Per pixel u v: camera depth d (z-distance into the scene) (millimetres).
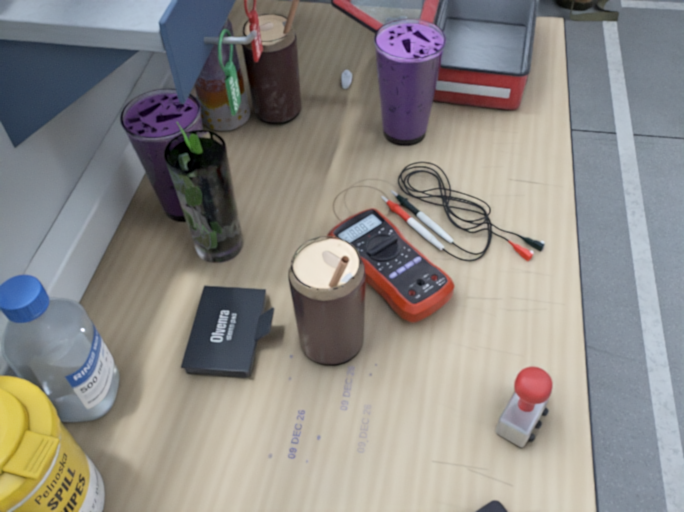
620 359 1695
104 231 816
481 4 1092
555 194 868
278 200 875
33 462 493
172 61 554
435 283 734
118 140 863
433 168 905
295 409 686
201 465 652
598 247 1926
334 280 597
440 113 977
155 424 680
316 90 1019
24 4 563
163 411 689
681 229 1960
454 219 845
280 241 830
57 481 536
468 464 645
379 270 746
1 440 497
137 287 791
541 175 890
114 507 629
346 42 1097
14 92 634
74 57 590
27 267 735
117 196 839
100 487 622
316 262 637
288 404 690
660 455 1536
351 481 637
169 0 562
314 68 1055
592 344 1724
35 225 744
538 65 1043
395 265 750
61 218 779
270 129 965
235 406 690
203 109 943
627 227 1971
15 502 497
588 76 2430
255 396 697
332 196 877
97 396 659
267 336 743
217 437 669
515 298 766
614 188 2072
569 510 615
